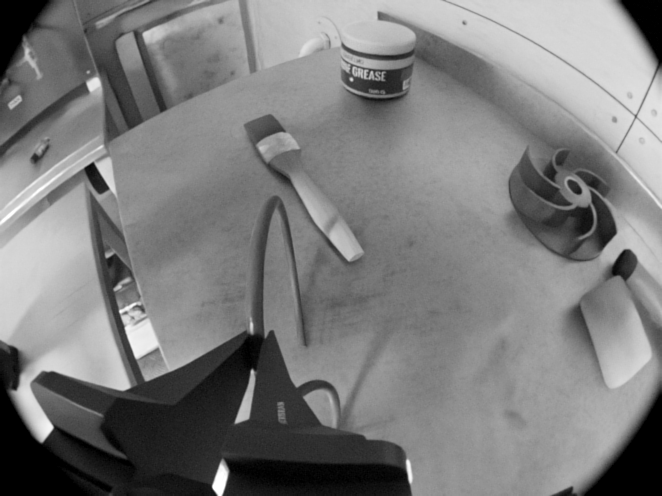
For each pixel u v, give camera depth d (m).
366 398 0.217
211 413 0.080
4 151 0.528
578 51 0.276
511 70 0.389
